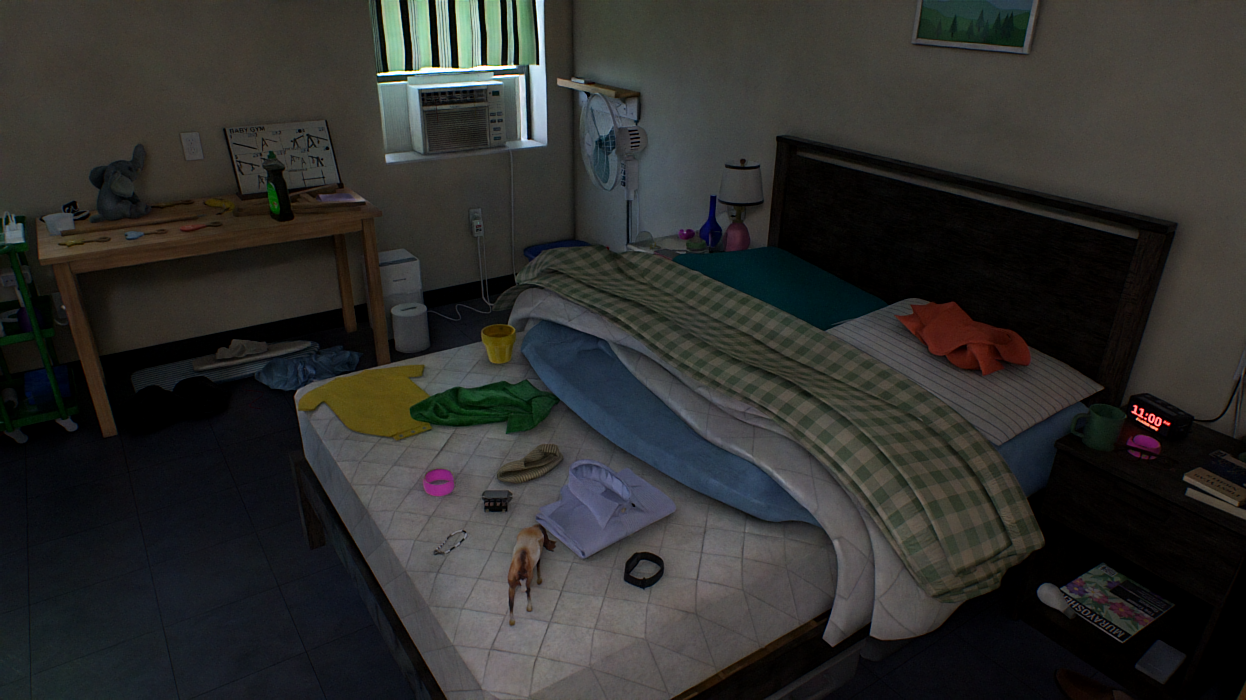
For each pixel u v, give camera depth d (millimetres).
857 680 2107
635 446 1931
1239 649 2139
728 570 1627
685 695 1647
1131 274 2156
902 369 2256
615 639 1470
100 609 2294
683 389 2235
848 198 2912
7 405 3094
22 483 2841
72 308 2903
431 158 4067
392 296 3906
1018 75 2356
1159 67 2054
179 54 3306
